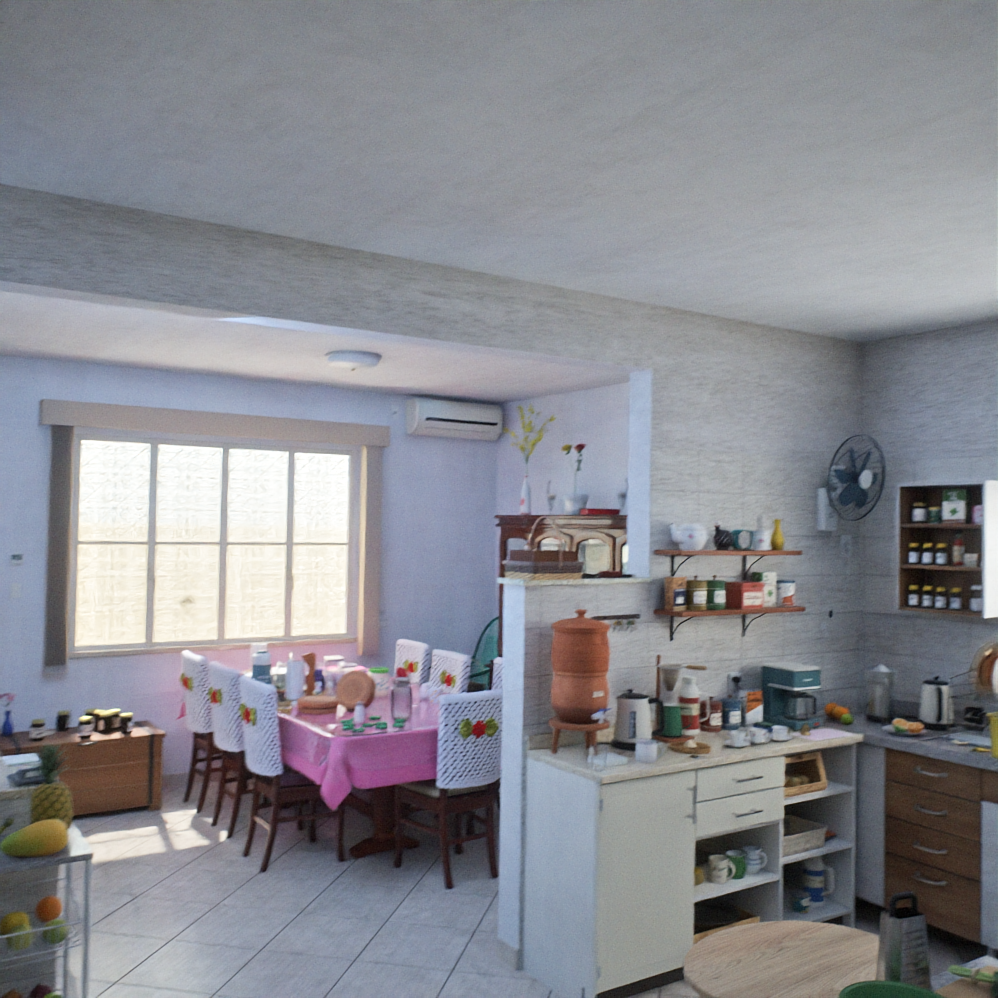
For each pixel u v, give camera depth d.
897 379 5.162
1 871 2.732
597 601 4.327
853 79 2.254
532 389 7.406
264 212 3.295
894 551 5.145
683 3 1.942
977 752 4.207
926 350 5.027
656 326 4.540
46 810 2.956
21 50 2.185
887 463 5.195
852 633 5.281
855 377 5.325
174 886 4.948
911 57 2.145
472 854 5.509
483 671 7.483
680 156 2.737
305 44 2.135
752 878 4.233
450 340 3.936
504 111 2.461
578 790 3.809
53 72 2.290
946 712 4.661
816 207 3.146
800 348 5.084
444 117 2.503
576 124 2.532
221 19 2.035
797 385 5.067
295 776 5.283
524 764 4.103
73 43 2.148
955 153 2.681
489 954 4.225
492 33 2.073
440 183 2.986
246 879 5.062
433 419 7.754
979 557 4.602
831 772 4.651
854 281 4.063
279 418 7.126
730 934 2.608
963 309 4.532
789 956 2.479
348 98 2.401
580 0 1.937
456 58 2.186
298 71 2.263
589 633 3.959
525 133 2.596
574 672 3.954
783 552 4.742
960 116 2.443
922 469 5.025
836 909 4.521
